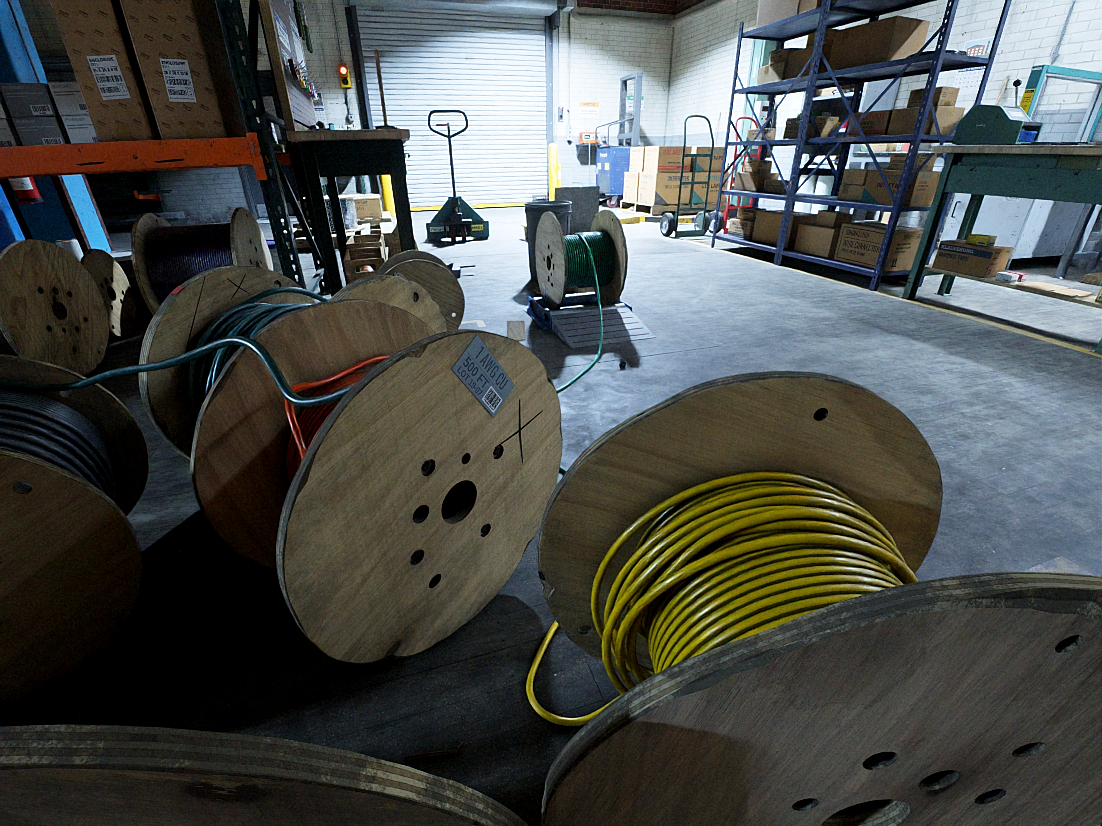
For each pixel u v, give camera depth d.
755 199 4.533
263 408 0.783
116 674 0.803
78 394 0.967
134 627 0.889
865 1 2.940
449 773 0.673
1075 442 1.424
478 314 2.699
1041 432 1.480
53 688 0.778
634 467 0.573
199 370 1.092
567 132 8.645
